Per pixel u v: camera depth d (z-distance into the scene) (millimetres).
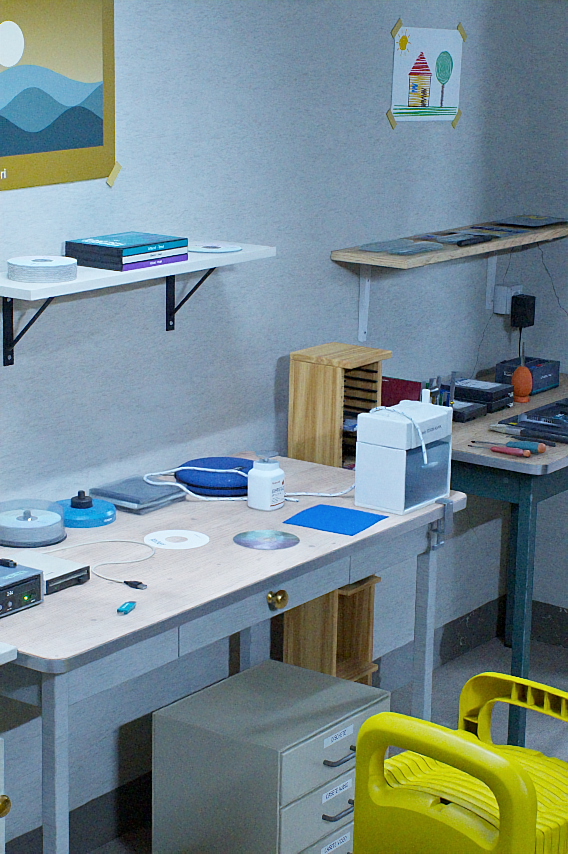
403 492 3609
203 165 3841
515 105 4831
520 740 4227
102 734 3853
